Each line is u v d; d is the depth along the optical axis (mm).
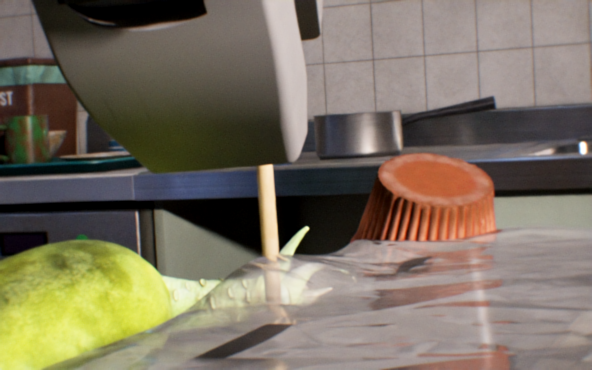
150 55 393
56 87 2534
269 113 403
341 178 1779
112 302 424
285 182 1817
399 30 2364
